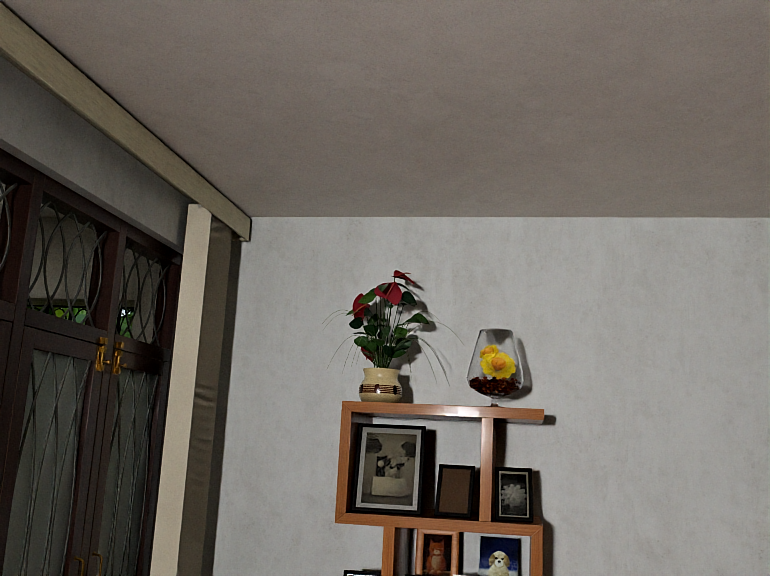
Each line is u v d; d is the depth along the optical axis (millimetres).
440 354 3269
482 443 2741
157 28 1930
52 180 2356
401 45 1953
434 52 1980
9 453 2177
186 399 2967
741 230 3176
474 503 3127
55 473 2417
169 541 2868
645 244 3226
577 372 3166
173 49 2032
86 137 2452
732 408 3045
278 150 2703
